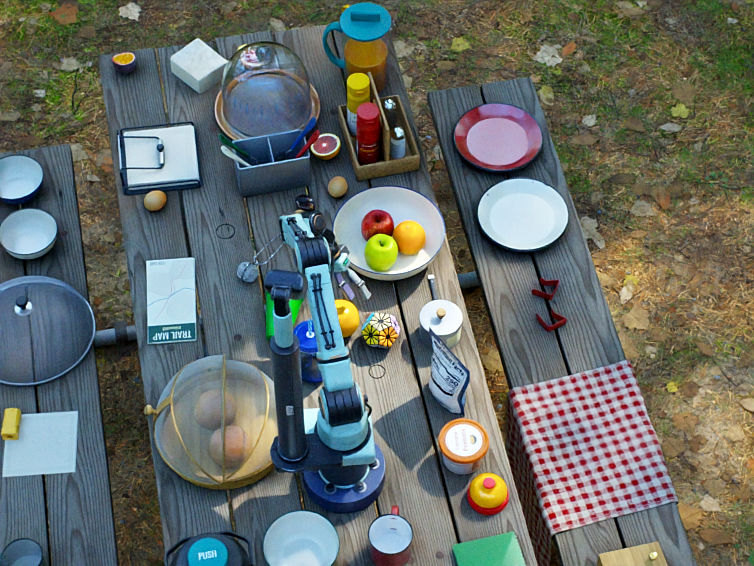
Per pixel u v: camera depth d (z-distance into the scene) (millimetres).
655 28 5210
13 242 4185
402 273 3656
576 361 3976
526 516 3988
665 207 4800
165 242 3801
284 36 4175
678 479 4286
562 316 4025
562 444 3840
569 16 5244
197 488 3431
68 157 4352
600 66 5123
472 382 3577
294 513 3335
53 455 3834
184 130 3963
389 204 3827
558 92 5060
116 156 3950
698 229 4755
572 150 4927
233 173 3919
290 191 3886
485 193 4239
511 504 3406
